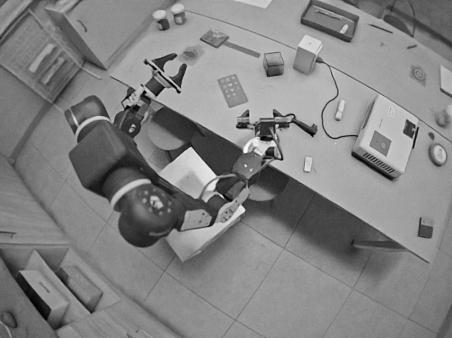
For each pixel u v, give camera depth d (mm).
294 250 1448
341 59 997
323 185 836
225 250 1501
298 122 904
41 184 1816
